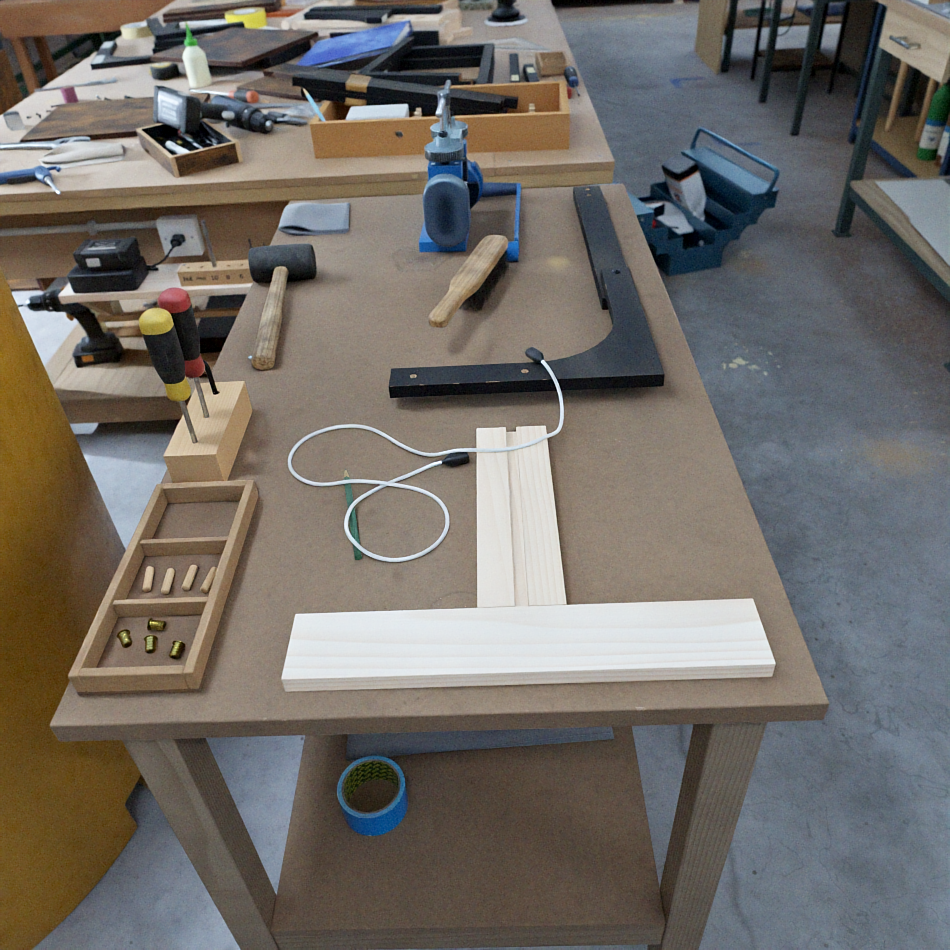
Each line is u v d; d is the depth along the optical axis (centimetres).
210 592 77.5
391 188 174.8
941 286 235.6
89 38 584.8
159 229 183.5
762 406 223.4
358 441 99.5
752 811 135.4
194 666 70.9
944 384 226.8
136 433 229.4
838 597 169.8
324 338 119.5
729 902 124.5
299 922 104.6
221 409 98.3
